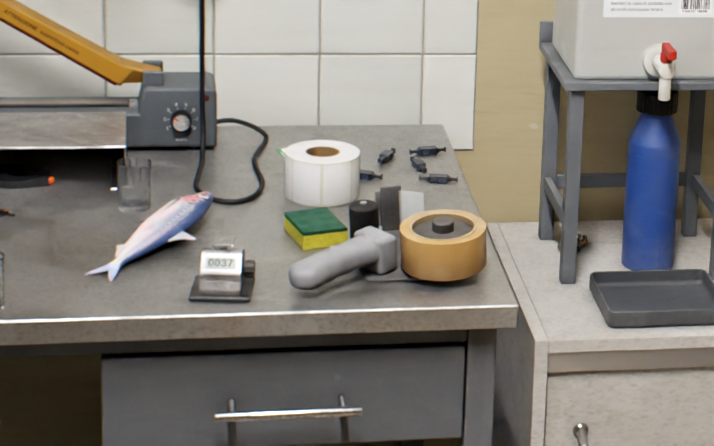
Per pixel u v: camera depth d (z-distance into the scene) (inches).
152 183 112.11
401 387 100.88
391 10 123.00
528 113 126.90
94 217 106.87
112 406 97.82
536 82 126.41
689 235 127.77
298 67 122.80
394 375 100.60
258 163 116.21
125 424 98.24
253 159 116.01
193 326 96.27
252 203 110.24
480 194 127.80
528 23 125.15
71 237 104.11
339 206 110.66
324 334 99.34
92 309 95.99
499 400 123.41
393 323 98.49
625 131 128.71
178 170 114.30
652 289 119.06
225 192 111.54
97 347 96.98
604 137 128.51
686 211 127.24
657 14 115.71
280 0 121.33
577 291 118.47
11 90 119.39
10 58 118.83
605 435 114.73
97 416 126.57
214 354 98.32
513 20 124.88
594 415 114.20
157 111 116.16
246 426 99.66
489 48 125.08
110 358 97.19
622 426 114.80
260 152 117.68
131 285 98.90
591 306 116.55
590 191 129.40
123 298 97.40
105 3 119.14
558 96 123.07
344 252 99.86
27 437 125.97
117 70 115.87
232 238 99.08
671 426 115.49
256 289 99.40
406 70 124.35
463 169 127.05
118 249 102.07
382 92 124.42
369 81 124.03
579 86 115.44
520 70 125.94
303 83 123.16
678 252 125.24
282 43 122.12
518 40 125.34
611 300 117.14
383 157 117.58
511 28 125.01
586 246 125.18
